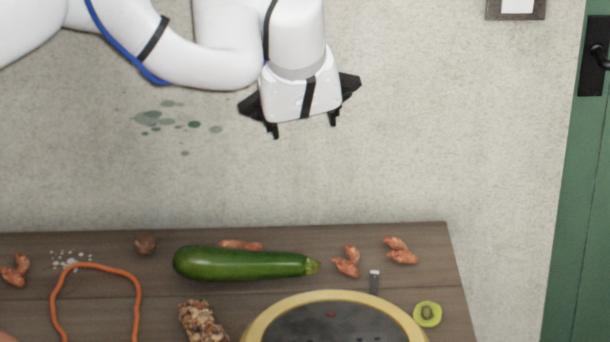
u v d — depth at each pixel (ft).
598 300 8.760
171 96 6.675
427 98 6.953
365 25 6.700
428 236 7.168
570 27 6.923
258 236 7.022
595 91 8.015
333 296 6.320
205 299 6.576
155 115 6.703
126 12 5.269
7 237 6.790
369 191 7.141
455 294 6.803
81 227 6.914
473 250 7.440
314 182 7.053
